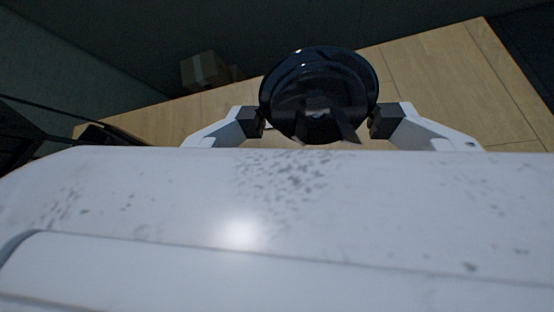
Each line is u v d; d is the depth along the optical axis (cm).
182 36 104.6
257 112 9.2
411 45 41.5
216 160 5.6
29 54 86.7
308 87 6.0
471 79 36.3
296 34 109.9
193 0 86.4
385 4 96.3
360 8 97.3
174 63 124.3
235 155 5.7
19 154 27.0
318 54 7.0
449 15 106.0
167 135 55.6
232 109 9.2
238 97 51.7
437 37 40.3
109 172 5.7
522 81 33.8
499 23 107.6
